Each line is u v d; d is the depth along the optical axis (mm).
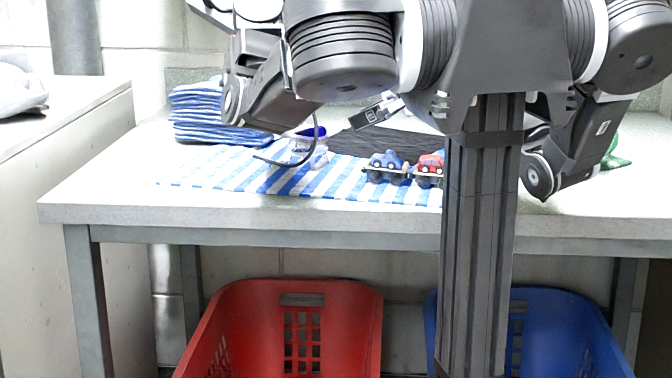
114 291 1551
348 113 1658
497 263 832
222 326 1737
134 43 1729
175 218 1116
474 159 775
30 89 1300
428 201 1112
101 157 1337
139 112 1781
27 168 1171
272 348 1861
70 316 1341
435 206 1101
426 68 716
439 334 891
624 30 746
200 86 1381
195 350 1533
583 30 742
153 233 1164
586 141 880
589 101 845
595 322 1658
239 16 954
